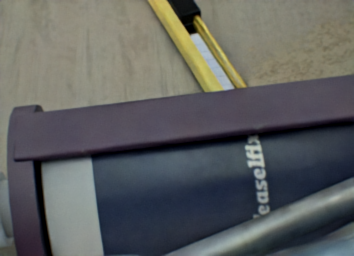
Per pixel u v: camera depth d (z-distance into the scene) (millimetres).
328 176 149
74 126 149
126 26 252
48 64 239
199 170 147
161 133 147
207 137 147
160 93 229
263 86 158
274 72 234
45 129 149
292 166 148
